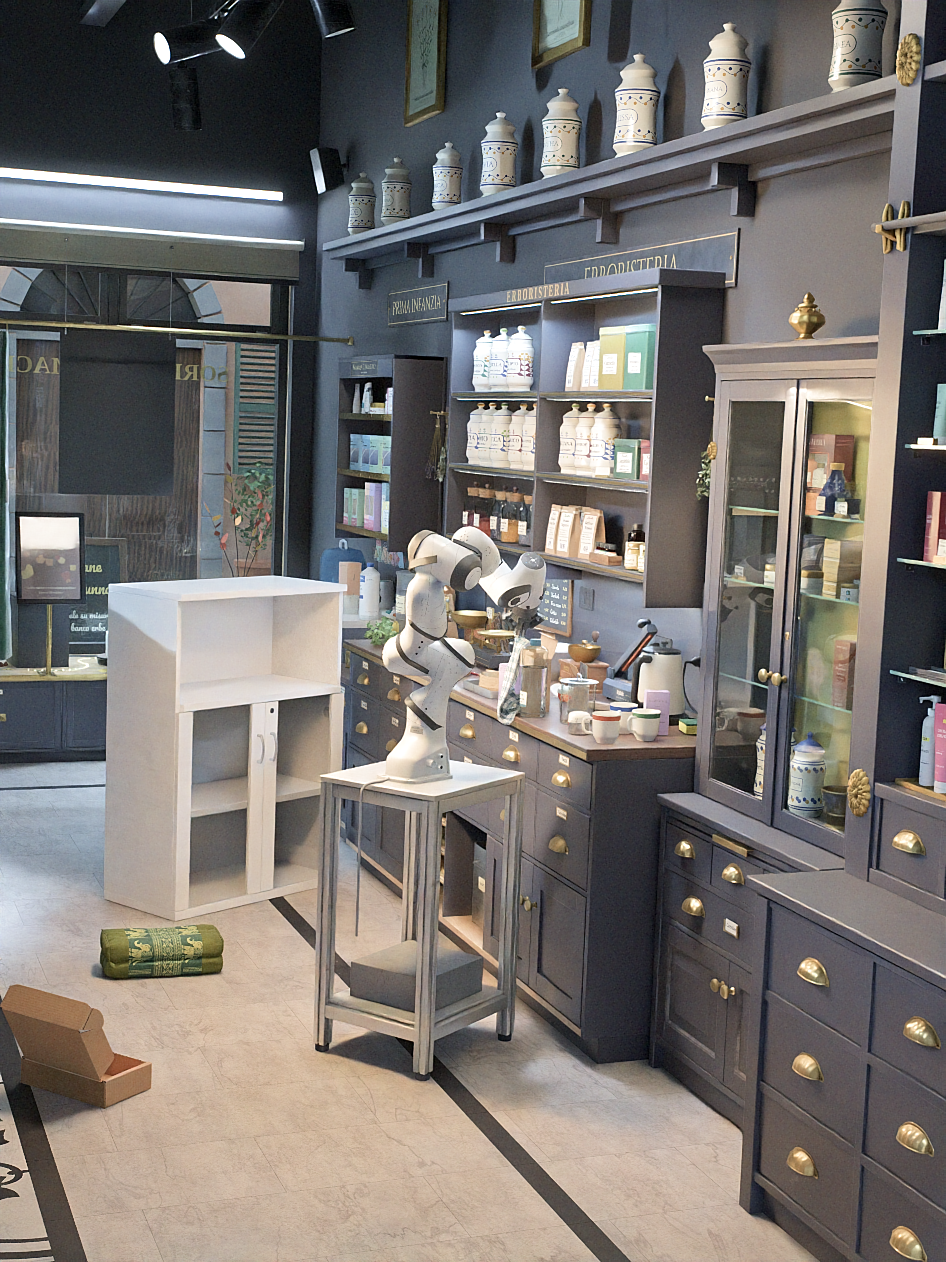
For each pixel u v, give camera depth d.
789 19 5.085
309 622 6.865
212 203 9.535
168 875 6.284
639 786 4.968
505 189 6.862
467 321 7.103
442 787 4.873
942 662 4.059
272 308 9.813
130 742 6.376
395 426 7.743
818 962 3.846
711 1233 4.014
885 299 3.981
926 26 3.844
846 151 4.754
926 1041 3.452
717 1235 4.005
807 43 4.994
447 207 7.187
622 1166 4.354
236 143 9.540
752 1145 4.101
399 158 8.070
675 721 5.332
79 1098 4.633
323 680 6.835
